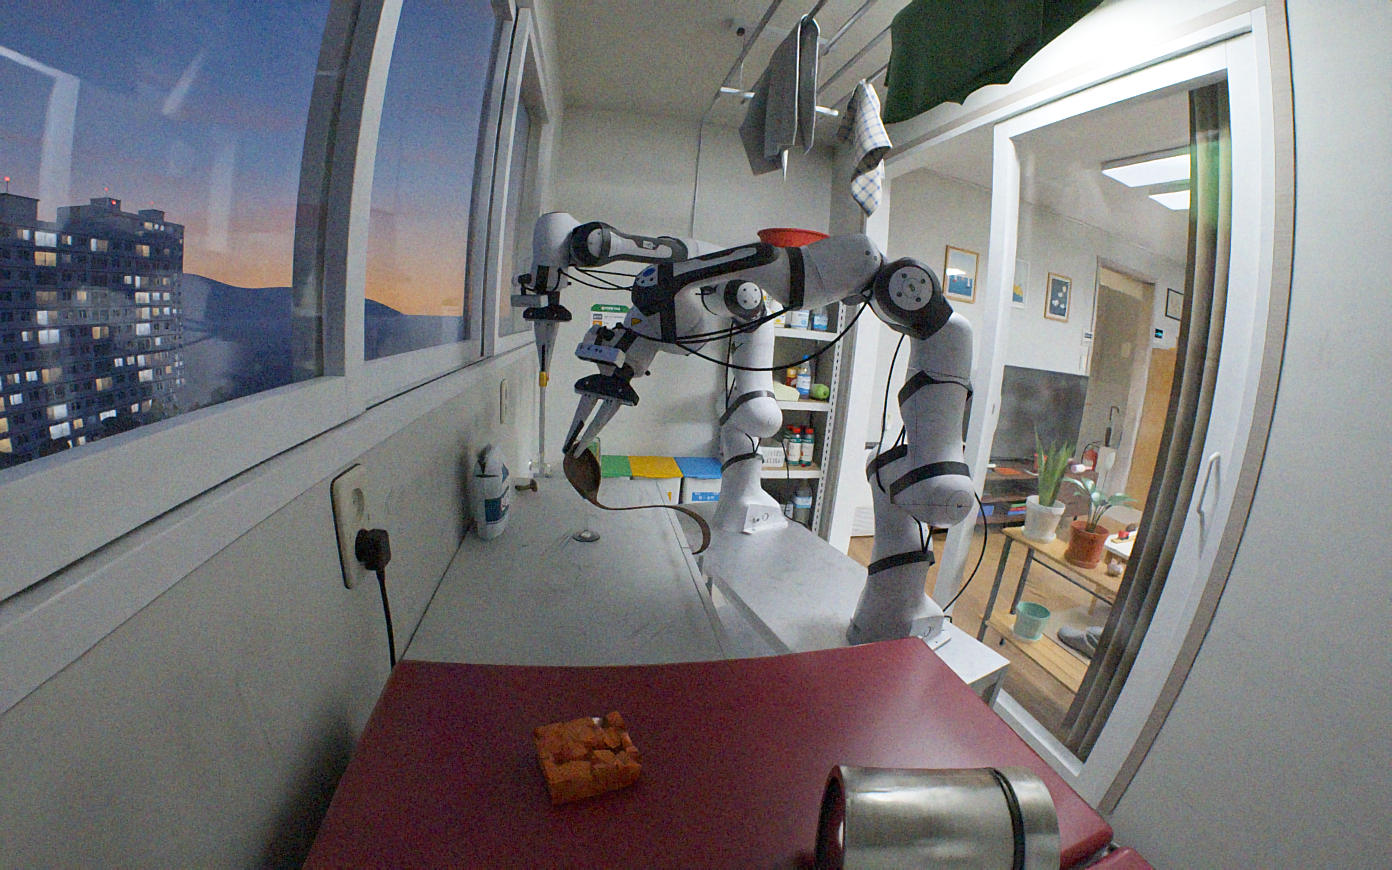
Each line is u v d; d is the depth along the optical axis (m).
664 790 0.330
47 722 0.109
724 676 0.477
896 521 0.872
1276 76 0.579
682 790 0.332
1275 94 0.591
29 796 0.092
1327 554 0.559
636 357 0.902
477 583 0.812
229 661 0.250
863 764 0.362
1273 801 0.541
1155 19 0.814
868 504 2.985
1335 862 0.402
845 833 0.213
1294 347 0.641
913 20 0.932
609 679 0.457
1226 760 0.662
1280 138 0.604
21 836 0.084
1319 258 0.575
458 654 0.619
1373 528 0.483
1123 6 0.890
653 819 0.302
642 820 0.300
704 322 0.899
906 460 0.813
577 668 0.467
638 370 0.931
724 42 1.692
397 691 0.387
